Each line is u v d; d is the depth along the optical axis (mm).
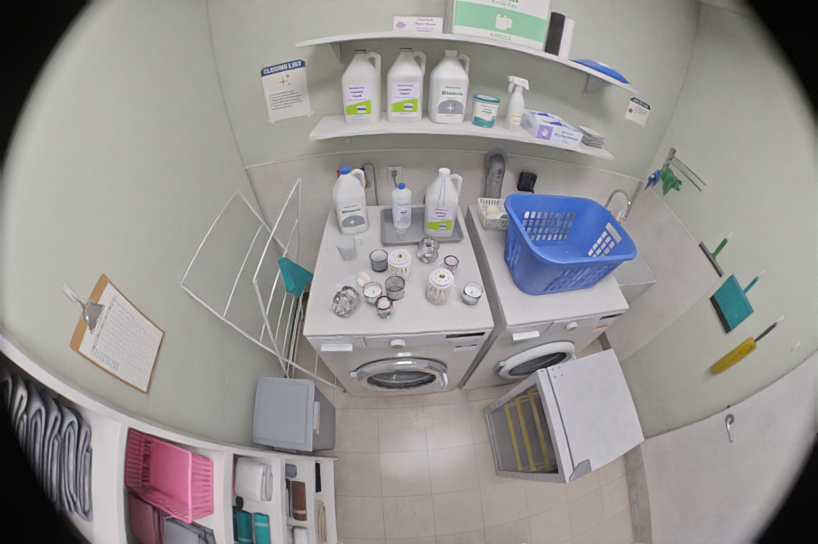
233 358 1014
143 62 281
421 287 1006
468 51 810
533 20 525
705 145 708
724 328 702
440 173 983
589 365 922
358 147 1155
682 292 1057
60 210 167
